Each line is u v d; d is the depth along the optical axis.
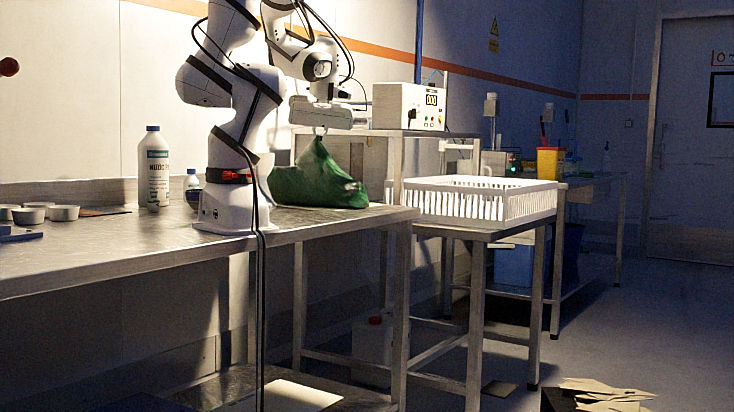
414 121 2.479
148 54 2.147
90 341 2.049
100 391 2.086
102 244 1.316
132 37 2.090
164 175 1.968
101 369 2.091
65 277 1.096
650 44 6.100
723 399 2.893
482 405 2.752
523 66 5.133
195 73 1.521
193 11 2.291
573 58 6.276
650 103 6.132
